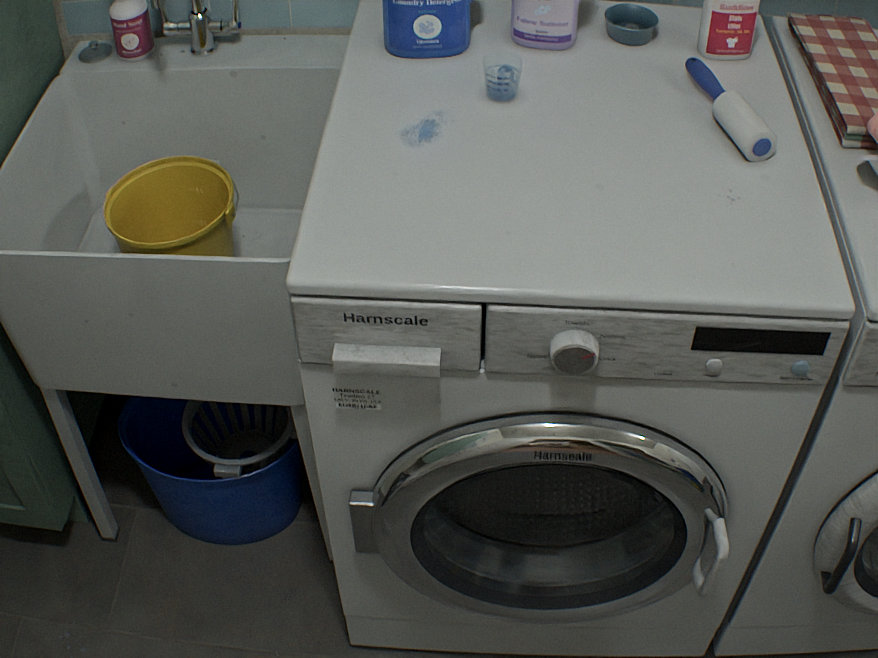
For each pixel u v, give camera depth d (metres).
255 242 1.890
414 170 1.339
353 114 1.427
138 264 1.423
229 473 1.860
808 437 1.405
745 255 1.232
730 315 1.199
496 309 1.209
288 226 1.920
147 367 1.609
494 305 1.210
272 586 2.010
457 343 1.253
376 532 1.509
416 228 1.262
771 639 1.817
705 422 1.346
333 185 1.319
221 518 1.984
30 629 1.909
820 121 1.435
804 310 1.179
